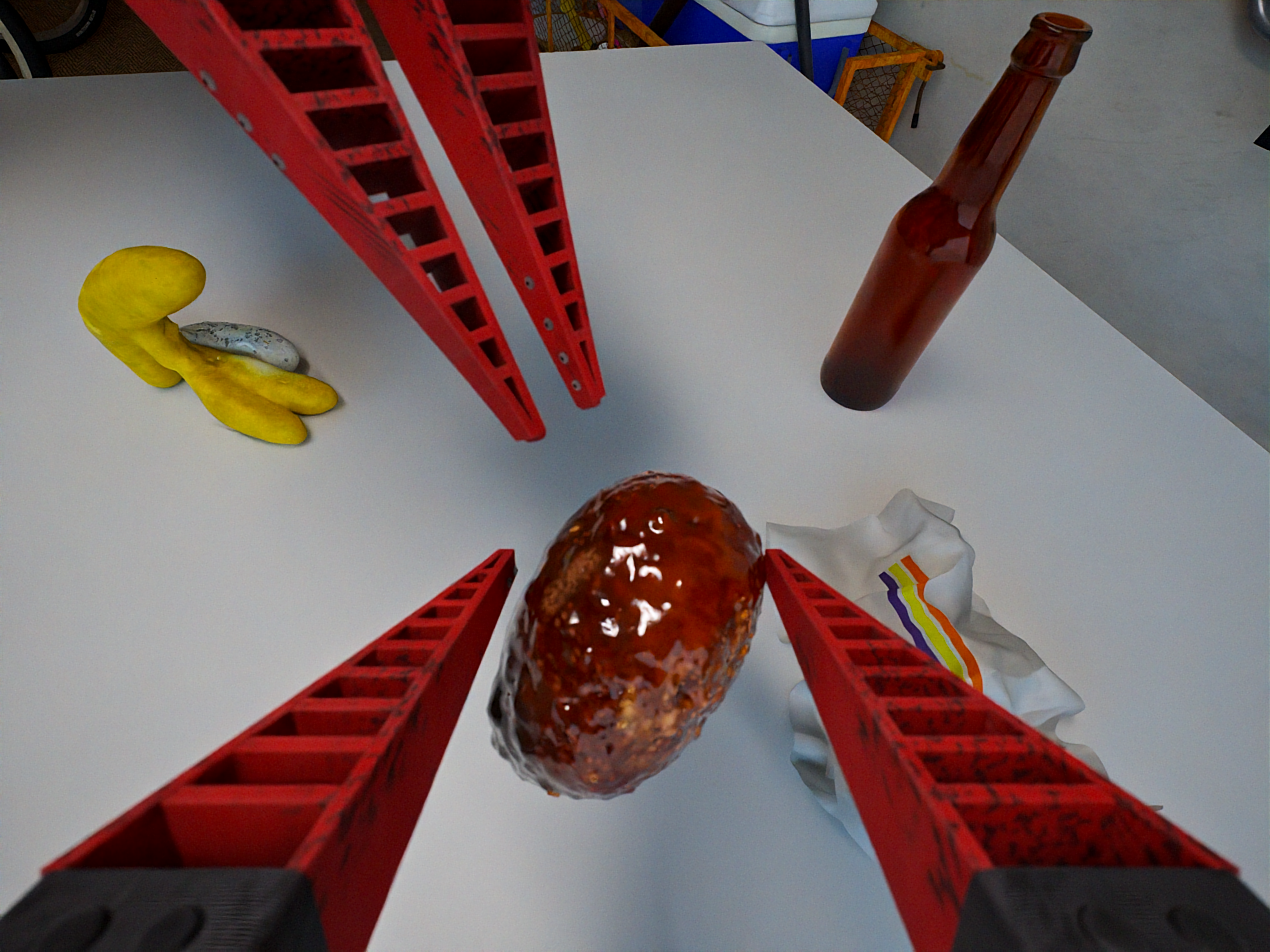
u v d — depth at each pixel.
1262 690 0.326
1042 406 0.446
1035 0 0.953
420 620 0.100
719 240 0.538
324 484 0.350
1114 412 0.449
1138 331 0.948
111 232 0.468
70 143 0.536
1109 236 0.948
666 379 0.427
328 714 0.075
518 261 0.115
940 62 1.103
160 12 0.081
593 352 0.122
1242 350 0.834
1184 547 0.379
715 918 0.245
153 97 0.597
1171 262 0.882
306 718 0.075
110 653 0.284
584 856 0.253
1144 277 0.919
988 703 0.076
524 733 0.118
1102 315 0.991
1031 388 0.457
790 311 0.486
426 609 0.104
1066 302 0.529
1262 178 0.767
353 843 0.060
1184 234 0.858
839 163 0.647
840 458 0.398
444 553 0.331
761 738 0.288
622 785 0.118
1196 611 0.352
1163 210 0.873
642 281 0.492
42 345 0.393
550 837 0.256
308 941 0.052
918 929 0.062
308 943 0.052
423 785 0.079
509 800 0.263
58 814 0.246
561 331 0.117
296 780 0.069
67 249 0.451
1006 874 0.051
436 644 0.092
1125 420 0.445
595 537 0.122
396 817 0.070
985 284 0.535
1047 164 1.005
